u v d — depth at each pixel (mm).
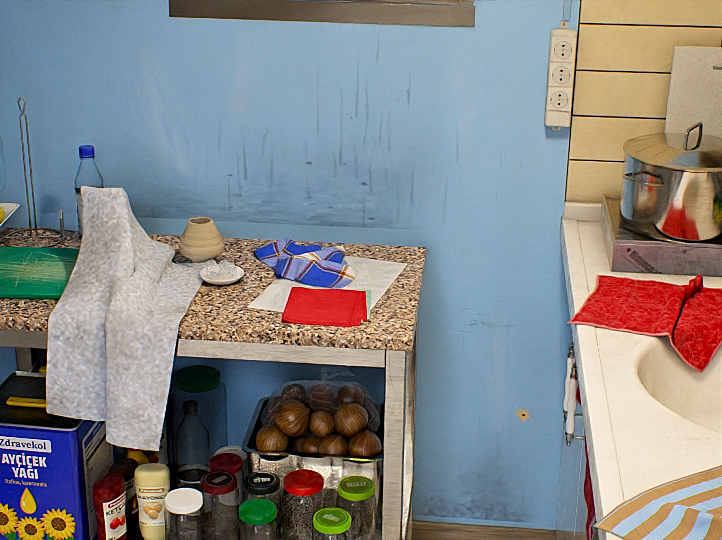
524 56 2741
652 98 2738
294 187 2906
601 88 2741
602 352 2196
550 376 3018
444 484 3158
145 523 2721
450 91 2786
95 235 2577
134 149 2912
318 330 2410
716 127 2715
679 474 1818
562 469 3005
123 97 2868
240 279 2645
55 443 2594
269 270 2695
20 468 2630
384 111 2818
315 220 2931
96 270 2526
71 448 2594
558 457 3097
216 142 2885
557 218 2870
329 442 2774
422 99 2799
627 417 1976
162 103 2864
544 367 3011
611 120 2764
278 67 2806
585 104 2757
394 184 2879
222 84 2833
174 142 2895
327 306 2496
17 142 2934
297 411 2779
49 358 2466
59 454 2602
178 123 2877
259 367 3089
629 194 2578
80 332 2442
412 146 2842
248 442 2810
